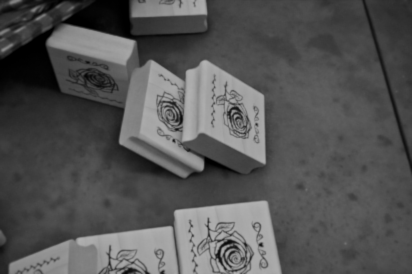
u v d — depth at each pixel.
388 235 0.495
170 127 0.487
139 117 0.471
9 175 0.513
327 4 0.623
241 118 0.504
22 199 0.502
